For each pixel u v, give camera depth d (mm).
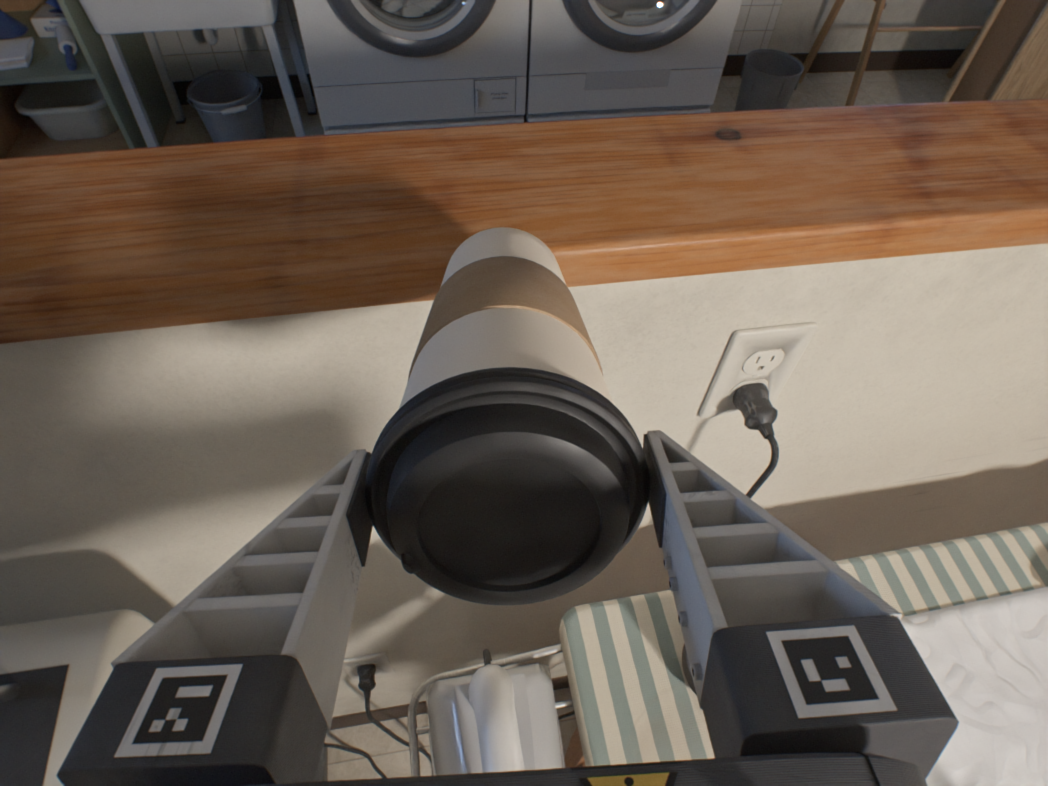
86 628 480
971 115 501
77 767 113
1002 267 487
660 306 453
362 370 450
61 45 2107
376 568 722
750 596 146
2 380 396
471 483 171
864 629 128
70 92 2449
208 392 440
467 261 272
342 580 164
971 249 445
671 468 179
